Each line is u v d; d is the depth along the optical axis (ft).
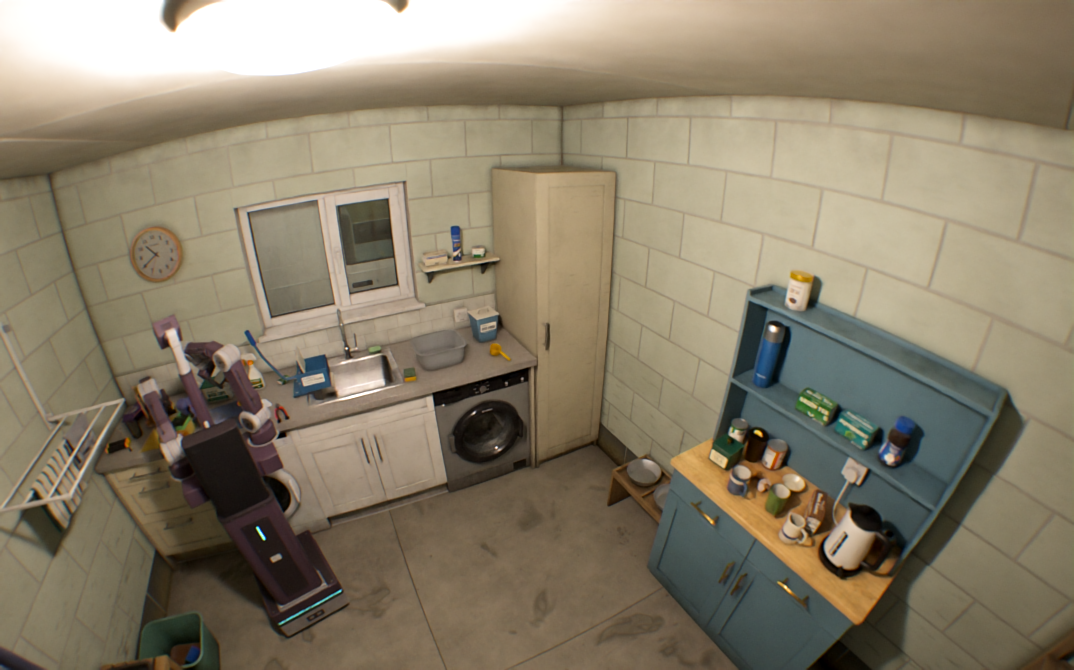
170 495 5.616
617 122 6.924
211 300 6.531
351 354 8.079
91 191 4.674
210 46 1.232
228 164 5.830
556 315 7.985
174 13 1.116
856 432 3.892
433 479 8.225
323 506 7.226
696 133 5.490
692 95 5.284
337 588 5.830
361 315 8.075
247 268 6.778
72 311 4.784
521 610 6.292
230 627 5.320
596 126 7.470
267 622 5.574
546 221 7.058
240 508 4.442
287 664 4.967
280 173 6.347
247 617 5.574
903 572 3.658
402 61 3.092
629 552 7.331
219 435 4.059
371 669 5.147
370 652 5.410
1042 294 2.170
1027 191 2.113
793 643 3.940
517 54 3.125
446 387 7.362
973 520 2.892
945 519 3.197
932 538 3.334
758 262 5.158
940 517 3.255
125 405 6.130
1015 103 1.648
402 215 8.095
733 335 5.819
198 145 5.430
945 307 3.072
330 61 1.747
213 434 4.035
